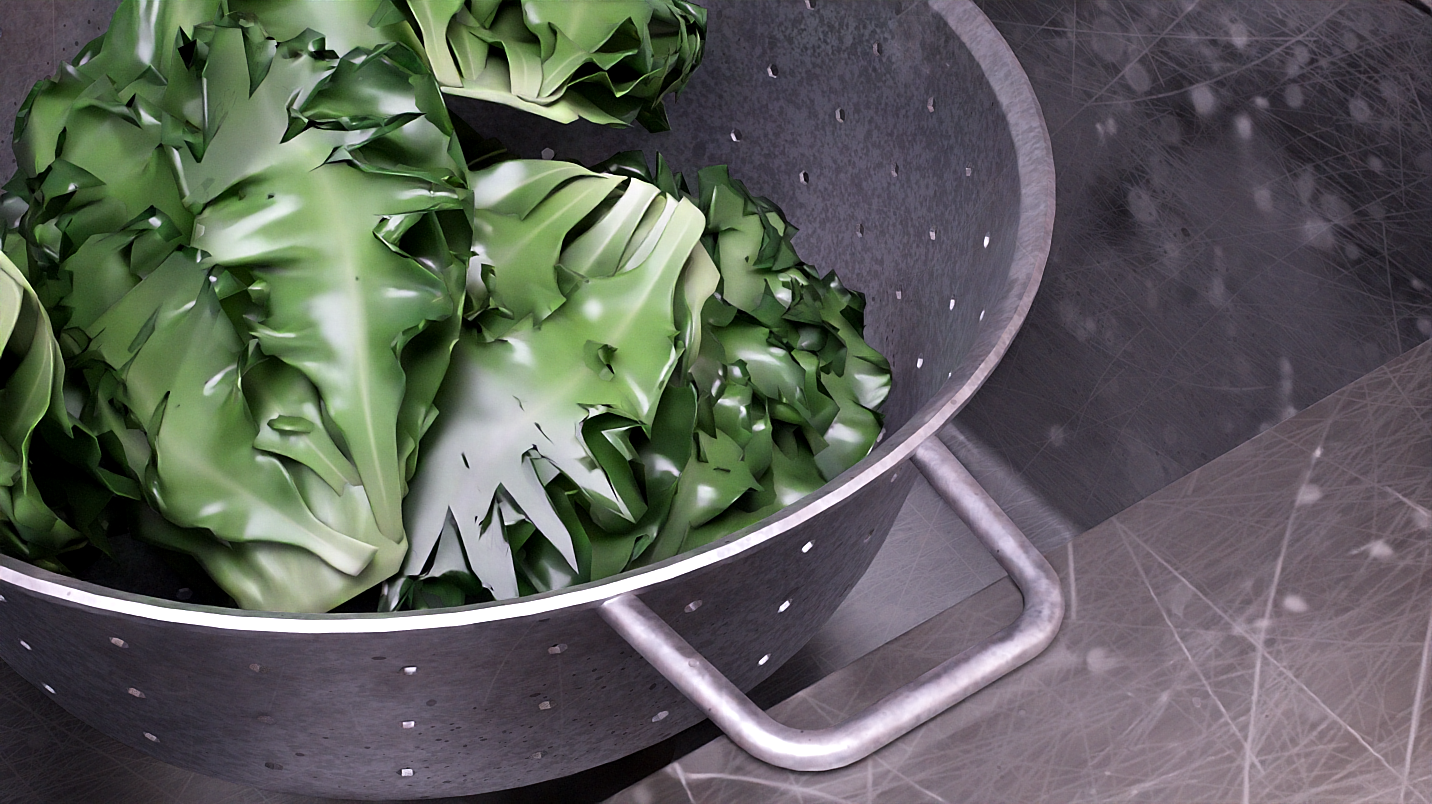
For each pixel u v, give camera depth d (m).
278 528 0.435
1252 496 0.425
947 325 0.539
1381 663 0.392
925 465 0.422
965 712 0.381
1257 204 0.659
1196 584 0.406
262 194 0.433
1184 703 0.384
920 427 0.426
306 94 0.433
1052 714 0.381
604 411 0.449
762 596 0.444
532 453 0.446
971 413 0.855
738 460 0.517
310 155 0.431
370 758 0.447
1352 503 0.424
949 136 0.552
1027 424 0.823
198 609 0.384
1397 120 0.596
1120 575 0.407
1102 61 0.696
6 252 0.528
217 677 0.416
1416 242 0.608
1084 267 0.750
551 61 0.500
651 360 0.459
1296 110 0.628
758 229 0.553
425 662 0.408
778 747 0.367
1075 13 0.698
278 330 0.425
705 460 0.512
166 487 0.430
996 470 0.848
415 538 0.444
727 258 0.546
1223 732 0.379
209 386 0.428
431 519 0.444
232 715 0.432
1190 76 0.662
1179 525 0.418
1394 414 0.444
